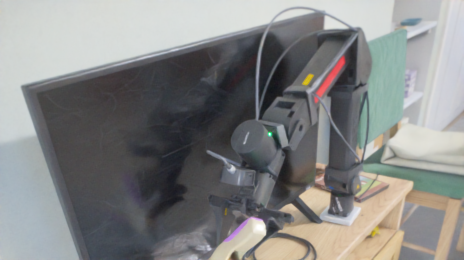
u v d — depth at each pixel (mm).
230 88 773
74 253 890
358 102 895
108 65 581
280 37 827
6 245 769
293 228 1077
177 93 685
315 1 1258
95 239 665
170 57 650
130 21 811
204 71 712
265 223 690
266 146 674
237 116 814
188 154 752
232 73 763
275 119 724
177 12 888
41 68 712
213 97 749
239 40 747
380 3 1585
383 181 1246
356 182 1001
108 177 642
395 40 1499
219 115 776
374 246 1248
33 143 744
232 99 787
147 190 710
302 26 867
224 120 791
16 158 730
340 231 1042
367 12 1530
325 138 1606
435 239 1927
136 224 718
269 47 813
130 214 700
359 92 866
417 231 1998
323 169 1304
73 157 587
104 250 686
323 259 951
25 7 662
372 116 1493
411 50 2283
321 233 1043
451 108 3035
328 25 1358
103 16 766
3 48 658
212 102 751
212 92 742
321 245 999
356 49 789
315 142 1073
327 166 1002
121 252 715
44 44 703
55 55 723
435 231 1981
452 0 2157
